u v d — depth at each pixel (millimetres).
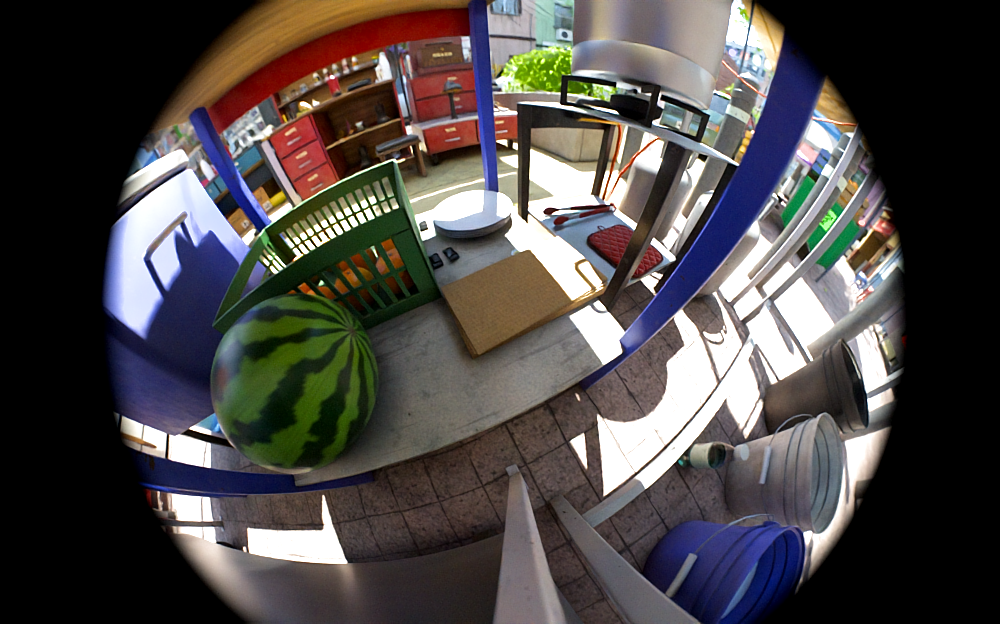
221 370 72
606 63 169
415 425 234
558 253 353
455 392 258
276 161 725
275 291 174
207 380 126
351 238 193
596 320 307
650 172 517
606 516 205
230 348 81
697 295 596
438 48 881
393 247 338
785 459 136
